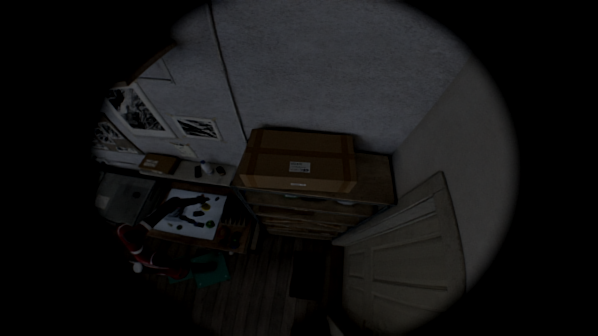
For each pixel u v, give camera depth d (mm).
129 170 2031
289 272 2370
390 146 1152
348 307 1926
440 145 755
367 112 927
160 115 1087
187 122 1131
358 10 524
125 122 1172
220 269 2309
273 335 1937
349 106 906
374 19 544
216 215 1849
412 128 987
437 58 627
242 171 885
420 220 1049
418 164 905
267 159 933
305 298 2197
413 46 605
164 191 1970
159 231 1705
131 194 1754
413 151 966
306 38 633
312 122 1034
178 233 1716
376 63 690
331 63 714
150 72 796
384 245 1438
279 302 2161
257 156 938
